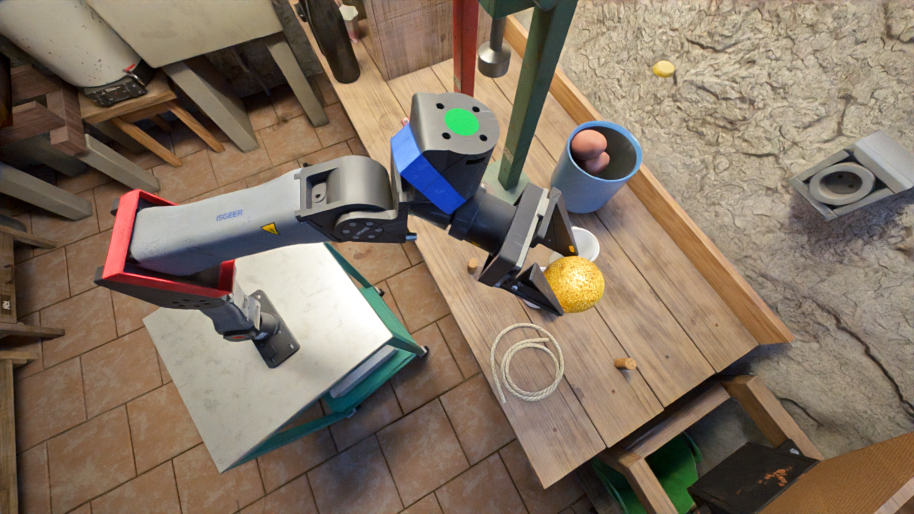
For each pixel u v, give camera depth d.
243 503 1.206
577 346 0.617
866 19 0.362
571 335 0.625
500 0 0.316
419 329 1.465
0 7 1.000
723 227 0.623
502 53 0.389
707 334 0.633
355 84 0.849
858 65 0.382
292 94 1.951
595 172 0.635
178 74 1.319
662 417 0.719
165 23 1.142
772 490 0.524
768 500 0.511
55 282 1.490
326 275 0.709
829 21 0.388
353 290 0.698
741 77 0.490
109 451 1.254
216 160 1.762
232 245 0.259
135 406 1.313
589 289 0.305
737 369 0.747
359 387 1.161
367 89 0.843
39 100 1.499
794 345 0.602
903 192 0.391
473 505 1.224
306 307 0.682
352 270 1.089
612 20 0.640
